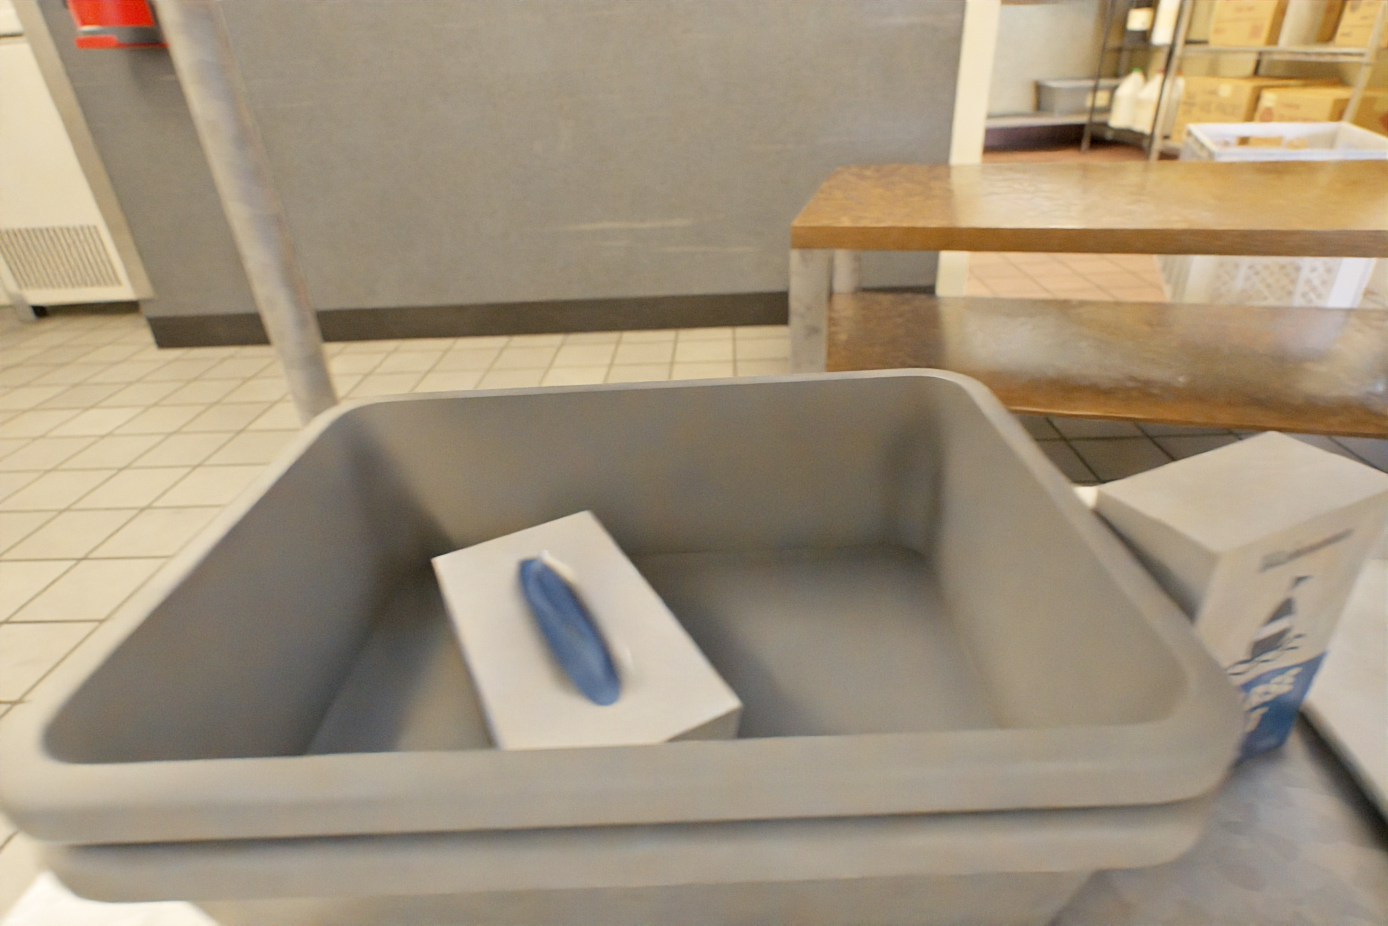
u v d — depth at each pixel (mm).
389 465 624
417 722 512
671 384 610
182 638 403
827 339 1498
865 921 381
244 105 627
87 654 359
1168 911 423
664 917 375
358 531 591
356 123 1847
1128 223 1043
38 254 2345
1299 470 430
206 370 1986
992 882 357
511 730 413
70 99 1838
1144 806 307
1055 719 414
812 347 1227
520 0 1712
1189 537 382
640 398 607
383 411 610
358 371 1924
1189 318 1497
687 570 646
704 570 645
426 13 1730
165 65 1797
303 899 358
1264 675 450
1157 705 332
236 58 1786
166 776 294
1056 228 1045
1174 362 1311
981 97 1771
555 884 310
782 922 380
